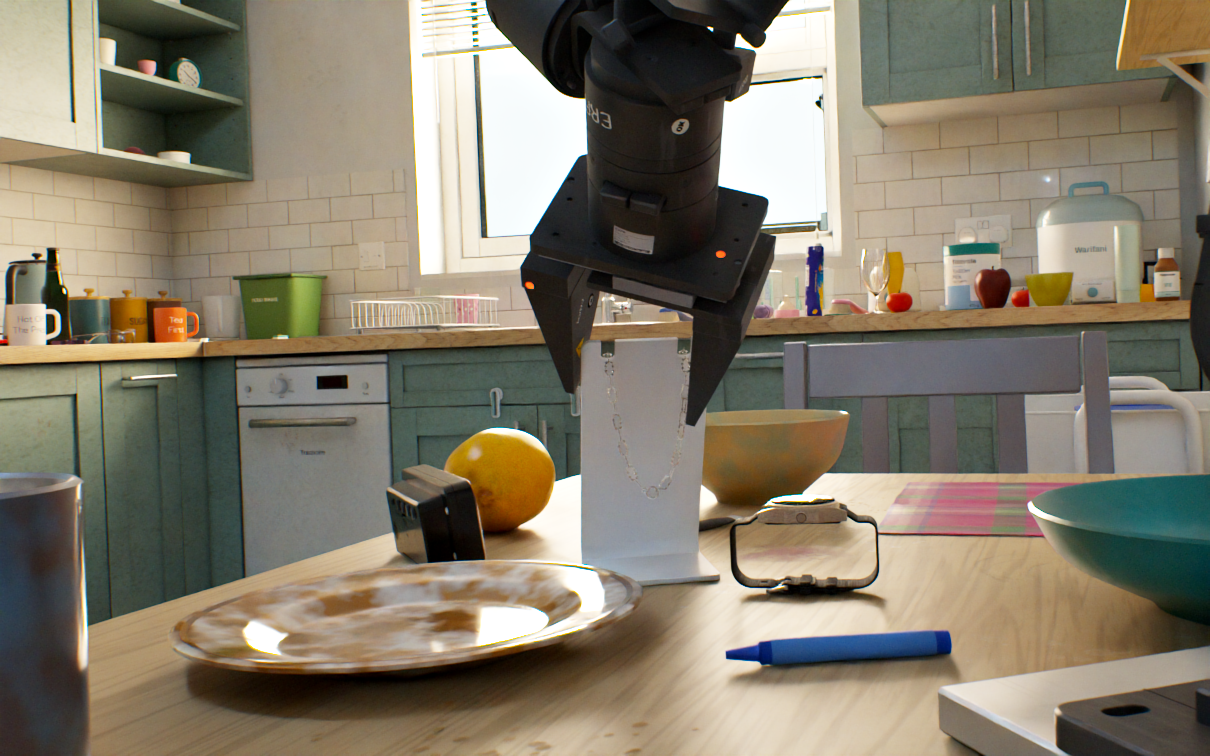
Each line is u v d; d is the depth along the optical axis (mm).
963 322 2554
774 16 521
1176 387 2464
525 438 838
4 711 317
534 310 607
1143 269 2805
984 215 3144
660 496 690
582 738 395
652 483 684
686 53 500
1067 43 2776
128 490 2896
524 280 589
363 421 3009
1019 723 348
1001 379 1487
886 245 3219
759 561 689
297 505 3068
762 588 616
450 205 3767
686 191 534
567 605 548
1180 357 2461
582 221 577
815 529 794
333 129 3708
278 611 551
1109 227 2737
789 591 597
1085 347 1466
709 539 770
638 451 671
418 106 3656
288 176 3757
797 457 890
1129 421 1598
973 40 2836
